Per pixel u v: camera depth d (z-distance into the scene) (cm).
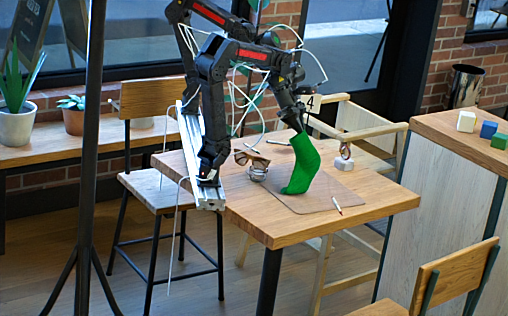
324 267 340.8
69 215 401.6
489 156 284.4
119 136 378.3
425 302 232.8
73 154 362.0
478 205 291.1
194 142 294.9
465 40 549.5
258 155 302.0
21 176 386.6
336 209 271.8
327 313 355.0
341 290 372.3
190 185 277.2
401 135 347.1
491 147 291.6
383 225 430.7
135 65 414.1
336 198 277.9
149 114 338.0
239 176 284.7
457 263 238.0
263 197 273.1
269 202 270.4
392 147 351.6
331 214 268.3
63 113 370.5
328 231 264.4
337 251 402.6
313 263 390.0
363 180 294.1
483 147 290.7
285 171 291.7
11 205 387.9
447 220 302.7
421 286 230.0
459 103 523.5
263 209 265.6
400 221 320.4
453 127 304.5
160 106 339.3
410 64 529.4
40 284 347.8
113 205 415.8
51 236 382.5
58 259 366.3
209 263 378.9
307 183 275.6
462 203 296.3
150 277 330.9
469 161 291.2
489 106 577.2
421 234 313.3
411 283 320.9
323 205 272.2
